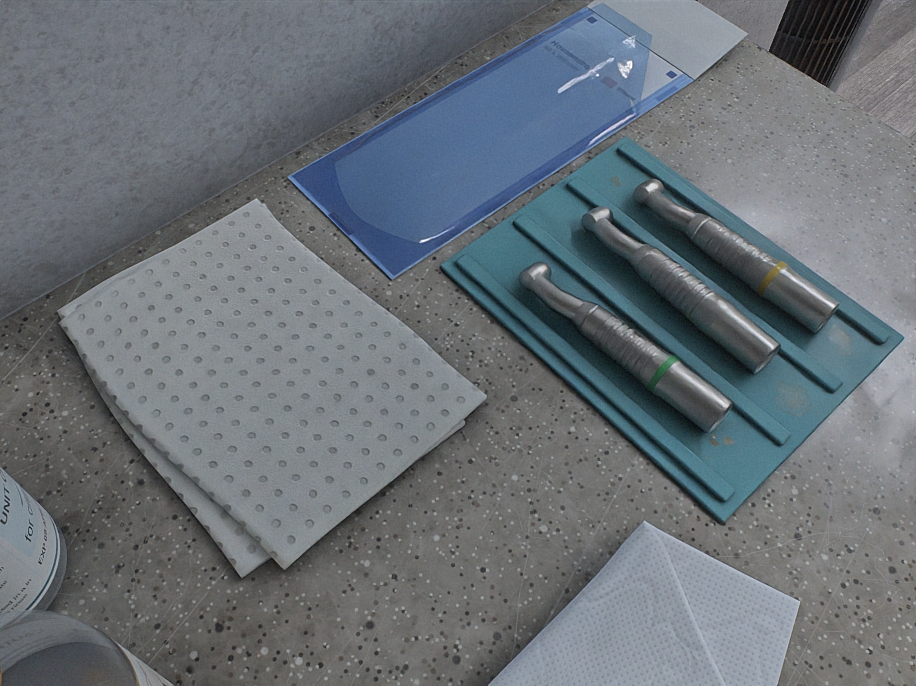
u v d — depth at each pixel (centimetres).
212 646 32.3
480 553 34.5
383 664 32.1
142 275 40.7
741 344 38.2
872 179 46.3
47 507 35.1
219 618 32.9
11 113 33.7
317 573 33.9
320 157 46.3
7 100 33.3
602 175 45.6
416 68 49.2
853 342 40.1
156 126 39.1
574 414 38.0
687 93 49.8
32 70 33.2
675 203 42.9
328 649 32.3
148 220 42.5
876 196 45.6
